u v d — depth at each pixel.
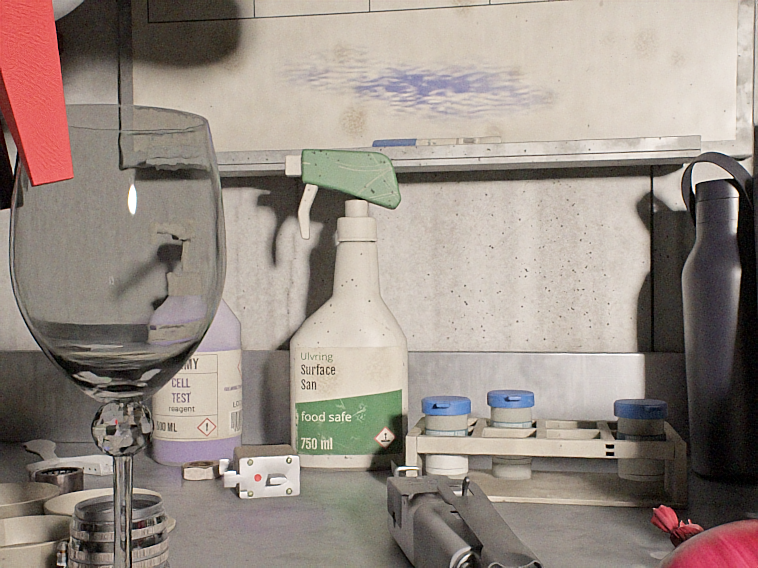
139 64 0.960
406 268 0.934
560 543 0.597
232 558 0.571
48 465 0.835
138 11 0.960
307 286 0.950
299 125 0.935
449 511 0.505
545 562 0.559
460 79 0.907
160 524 0.489
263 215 0.957
